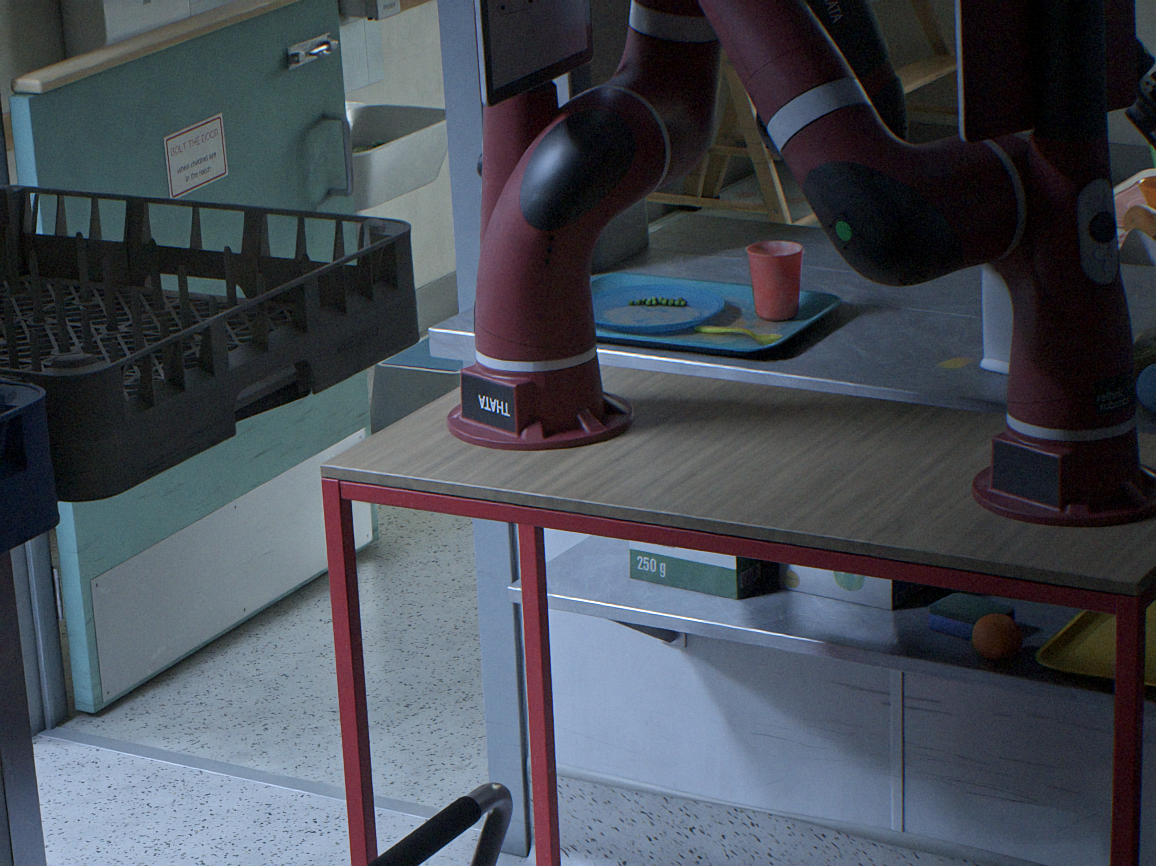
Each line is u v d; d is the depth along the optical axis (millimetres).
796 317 4204
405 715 5480
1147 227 5905
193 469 5686
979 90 3211
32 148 5181
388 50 7192
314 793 5225
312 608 5960
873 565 3356
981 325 4129
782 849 4670
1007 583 3274
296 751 5385
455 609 5895
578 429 3716
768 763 4634
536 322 3664
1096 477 3350
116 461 2659
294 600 6004
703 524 3455
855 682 4495
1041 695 3981
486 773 5240
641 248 4561
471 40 4454
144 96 5392
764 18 3284
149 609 5648
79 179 5289
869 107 3270
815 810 4615
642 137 3583
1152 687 3903
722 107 8432
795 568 4296
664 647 4666
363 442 3770
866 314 4208
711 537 3456
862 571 3366
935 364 3995
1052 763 4352
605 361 4156
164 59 5418
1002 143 3300
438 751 5334
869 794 4550
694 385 3864
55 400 2631
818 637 4160
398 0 6996
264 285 2911
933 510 3416
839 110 3252
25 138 5181
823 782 4589
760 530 3417
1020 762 4382
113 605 5562
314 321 2847
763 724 4614
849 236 3255
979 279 4319
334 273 3018
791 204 8261
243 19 5561
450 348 4292
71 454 2645
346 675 3808
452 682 5590
